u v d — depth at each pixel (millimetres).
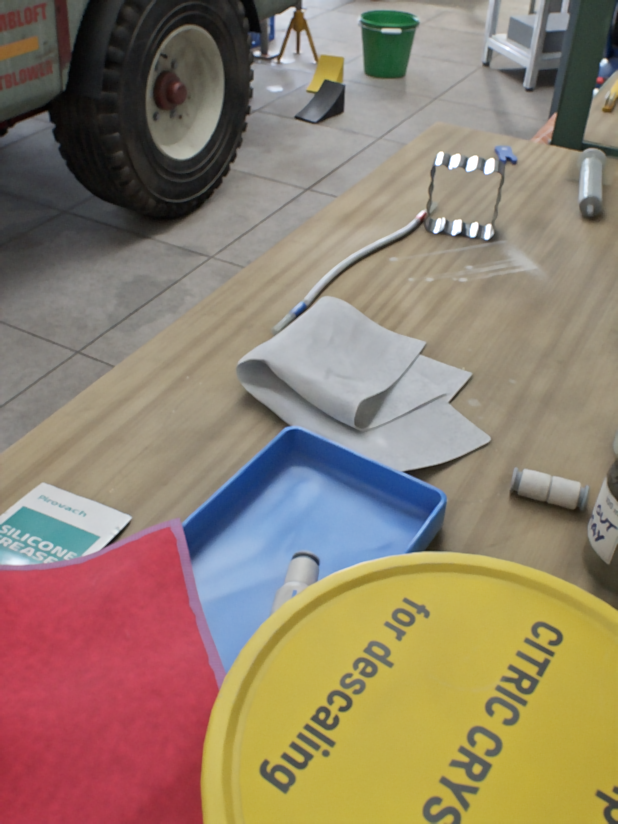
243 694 206
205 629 346
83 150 2323
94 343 2116
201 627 347
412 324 572
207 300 590
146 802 287
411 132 3374
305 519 419
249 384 492
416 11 5013
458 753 196
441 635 222
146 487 439
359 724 201
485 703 207
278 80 3867
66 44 2024
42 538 399
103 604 350
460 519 426
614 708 206
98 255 2484
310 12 4919
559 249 666
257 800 186
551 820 184
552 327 574
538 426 488
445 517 427
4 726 305
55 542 397
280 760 193
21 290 2312
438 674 213
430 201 689
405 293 605
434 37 4549
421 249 660
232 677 209
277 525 416
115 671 324
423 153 821
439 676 212
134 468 450
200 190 2706
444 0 5268
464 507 433
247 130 3341
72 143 2326
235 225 2665
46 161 3038
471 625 225
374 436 466
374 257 647
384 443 460
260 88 3767
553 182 773
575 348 554
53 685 323
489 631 224
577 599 231
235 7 2548
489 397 509
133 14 2164
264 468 438
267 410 493
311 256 645
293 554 383
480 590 235
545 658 218
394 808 185
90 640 339
